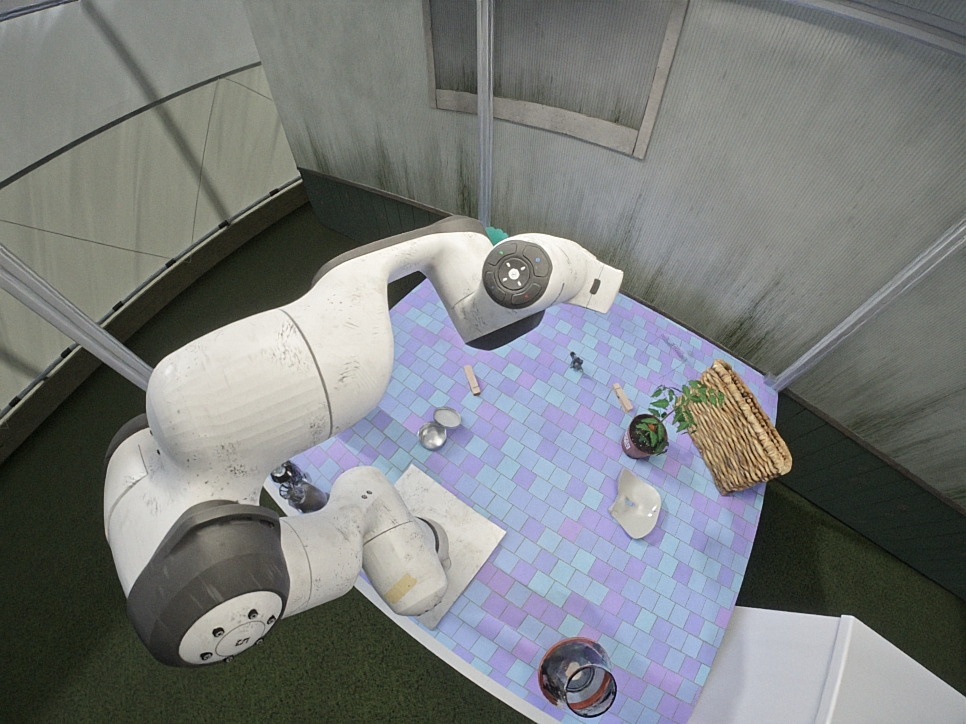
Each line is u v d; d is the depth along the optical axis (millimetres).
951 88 273
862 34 327
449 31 894
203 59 1749
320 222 2795
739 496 751
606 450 865
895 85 340
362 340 226
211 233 2406
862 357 746
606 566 689
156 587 106
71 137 1287
